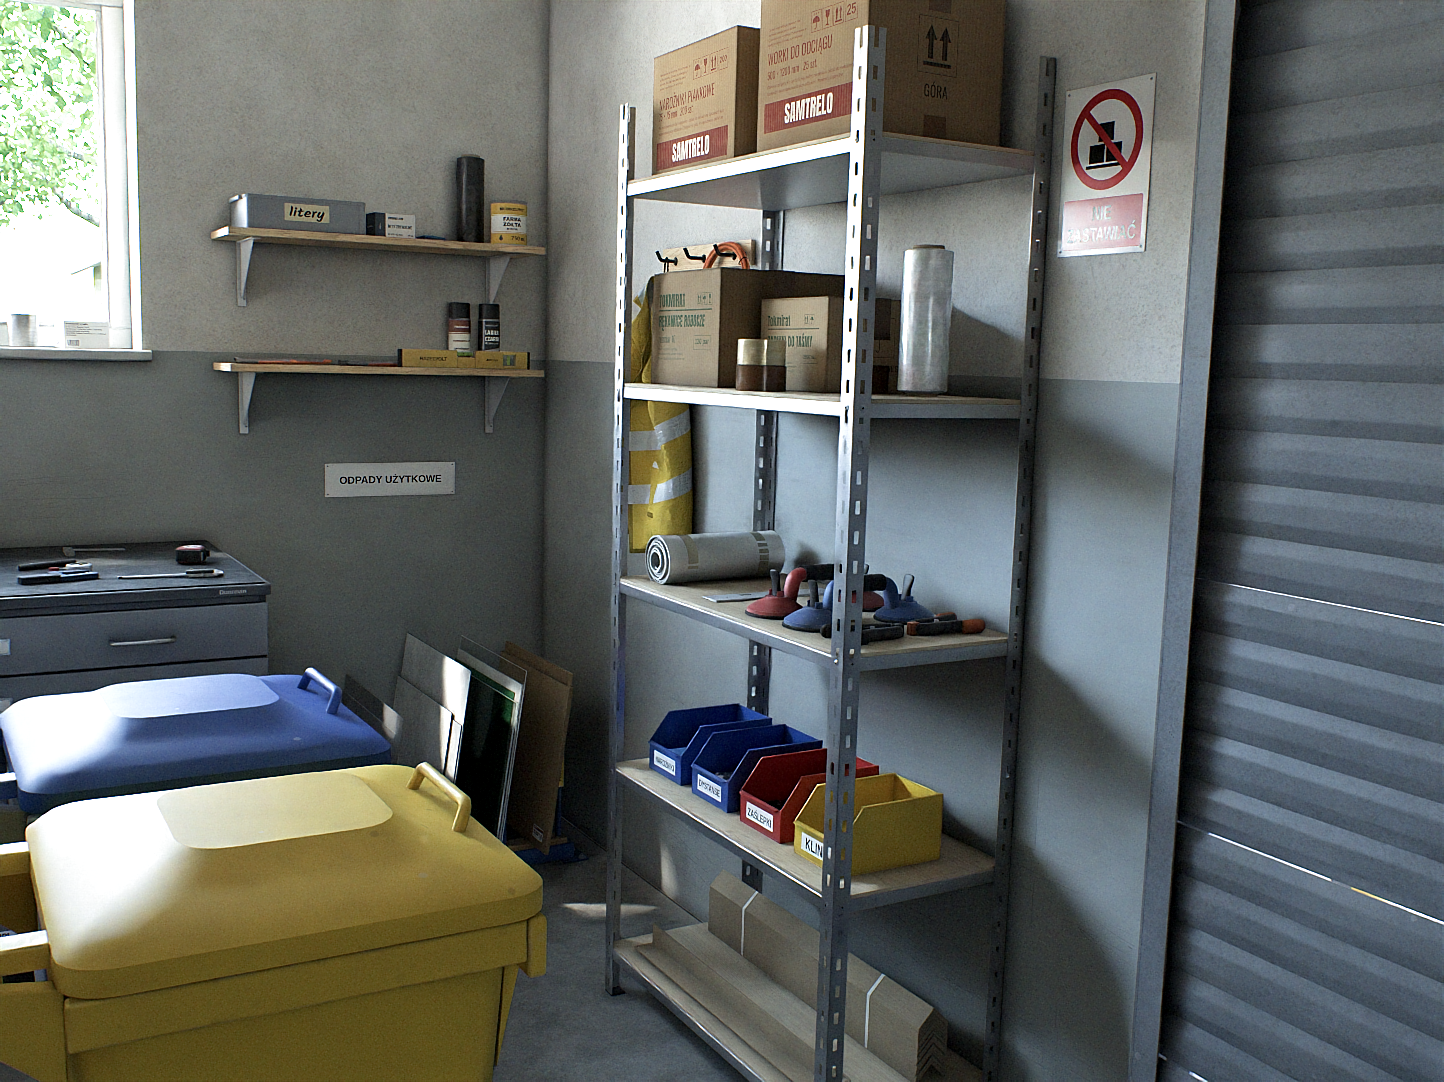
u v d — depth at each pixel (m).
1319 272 1.921
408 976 1.437
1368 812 1.864
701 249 3.464
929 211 2.704
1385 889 1.849
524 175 4.275
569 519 4.281
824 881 2.402
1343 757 1.895
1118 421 2.301
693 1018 2.859
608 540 4.042
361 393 4.112
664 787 2.980
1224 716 2.068
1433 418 1.769
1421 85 1.779
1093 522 2.361
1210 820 2.099
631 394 2.978
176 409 3.860
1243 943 2.047
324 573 4.127
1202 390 2.041
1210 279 2.020
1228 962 2.069
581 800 4.295
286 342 3.985
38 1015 1.296
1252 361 2.008
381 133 4.042
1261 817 2.018
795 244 3.120
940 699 2.741
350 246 3.971
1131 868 2.318
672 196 2.942
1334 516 1.901
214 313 3.877
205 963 1.326
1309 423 1.931
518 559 4.432
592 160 4.026
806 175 2.549
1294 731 1.962
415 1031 1.479
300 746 1.953
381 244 3.865
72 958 1.289
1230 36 1.969
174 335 3.832
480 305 4.169
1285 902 1.976
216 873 1.421
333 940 1.387
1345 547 1.894
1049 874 2.491
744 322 2.779
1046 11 2.403
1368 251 1.849
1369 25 1.844
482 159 4.112
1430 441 1.780
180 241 3.808
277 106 3.888
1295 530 1.958
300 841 1.484
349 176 4.012
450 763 3.742
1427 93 1.768
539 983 3.253
